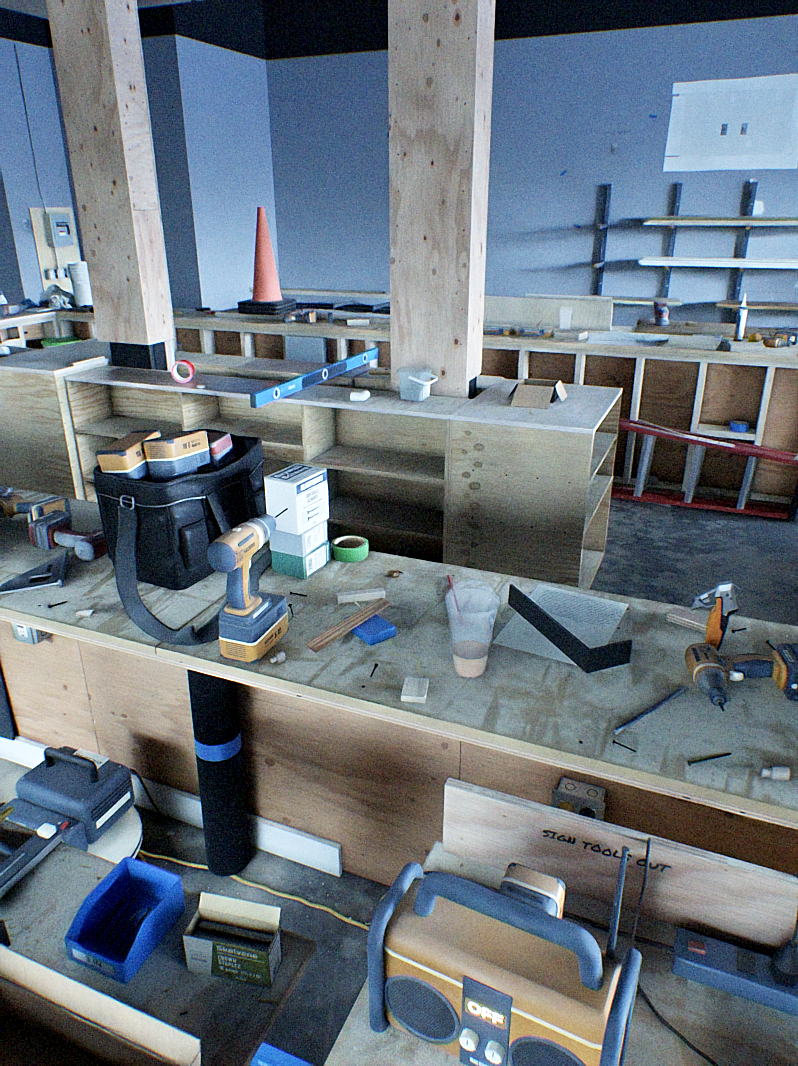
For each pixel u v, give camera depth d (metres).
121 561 1.750
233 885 2.187
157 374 3.993
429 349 3.459
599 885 1.164
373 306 7.325
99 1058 0.995
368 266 9.484
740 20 7.176
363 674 1.481
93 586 1.829
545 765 1.802
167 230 8.494
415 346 3.481
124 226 3.860
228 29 8.373
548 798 1.833
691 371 4.873
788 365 4.519
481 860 1.241
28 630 2.305
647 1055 0.964
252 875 2.219
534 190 8.416
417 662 1.518
